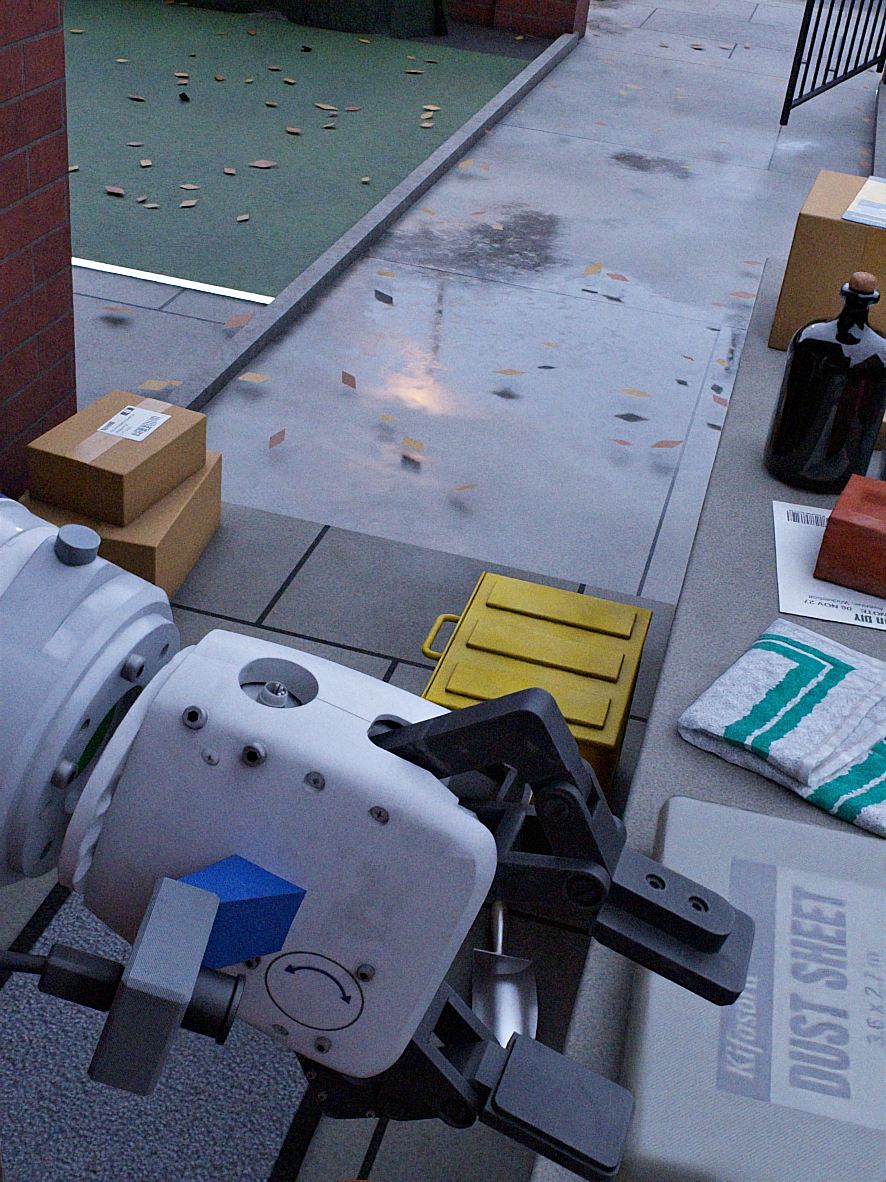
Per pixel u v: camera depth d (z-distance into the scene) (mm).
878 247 1680
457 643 1796
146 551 2132
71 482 2158
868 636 1245
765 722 1096
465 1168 1455
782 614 1261
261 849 372
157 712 370
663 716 1118
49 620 372
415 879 364
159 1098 1476
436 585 2373
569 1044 841
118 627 381
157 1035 329
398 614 2290
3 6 2022
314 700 377
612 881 363
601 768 1684
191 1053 1527
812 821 1030
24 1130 1430
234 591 2299
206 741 367
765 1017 806
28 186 2199
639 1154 725
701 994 360
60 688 366
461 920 368
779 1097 761
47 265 2312
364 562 2412
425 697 1697
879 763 1082
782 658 1168
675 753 1081
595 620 1860
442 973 381
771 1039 793
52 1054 1509
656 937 362
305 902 375
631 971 893
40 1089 1471
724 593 1281
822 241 1698
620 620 1865
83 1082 1483
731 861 912
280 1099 1490
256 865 374
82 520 2166
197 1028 342
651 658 2256
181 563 2273
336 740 367
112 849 387
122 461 2146
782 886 897
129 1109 1461
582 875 358
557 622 1857
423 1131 1487
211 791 371
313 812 364
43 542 381
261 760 361
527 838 386
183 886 350
